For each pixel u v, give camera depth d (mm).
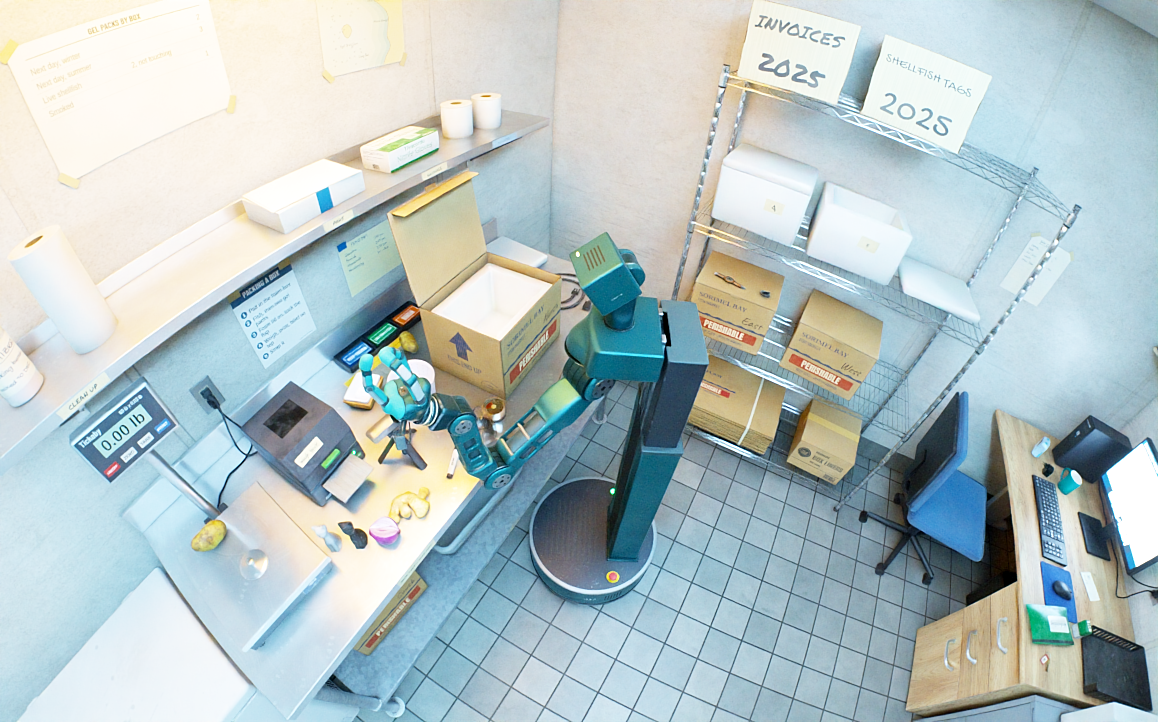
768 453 2415
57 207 516
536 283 1463
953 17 1057
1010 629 1109
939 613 1745
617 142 2019
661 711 1465
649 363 917
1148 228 1014
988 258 1481
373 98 1158
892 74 1006
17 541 539
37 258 424
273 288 1122
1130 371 1310
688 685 1544
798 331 1746
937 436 1671
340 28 938
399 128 1294
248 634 725
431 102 1372
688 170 1947
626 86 1819
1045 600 1092
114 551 802
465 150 1262
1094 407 1497
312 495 1000
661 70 1705
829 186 1516
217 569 807
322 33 901
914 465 1766
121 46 502
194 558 808
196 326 929
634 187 2133
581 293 1808
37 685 559
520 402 1388
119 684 621
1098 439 1360
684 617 1753
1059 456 1530
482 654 1566
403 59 1175
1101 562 1180
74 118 482
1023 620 1055
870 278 1463
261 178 953
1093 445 1387
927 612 1754
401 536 1036
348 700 989
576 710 1448
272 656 762
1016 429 1700
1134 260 1105
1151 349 1205
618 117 1934
